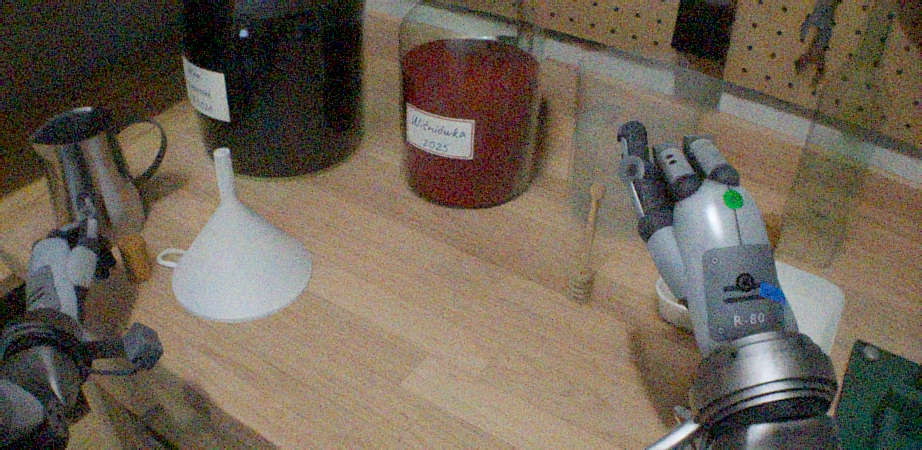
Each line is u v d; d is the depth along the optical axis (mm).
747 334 310
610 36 794
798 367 281
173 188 736
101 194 626
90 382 783
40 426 395
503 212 717
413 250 667
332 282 630
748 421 285
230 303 585
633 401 534
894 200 691
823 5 609
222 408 519
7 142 907
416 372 552
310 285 626
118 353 453
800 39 675
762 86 723
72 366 449
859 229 715
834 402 531
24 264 637
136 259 603
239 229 586
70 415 1002
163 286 618
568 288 620
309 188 741
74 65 1051
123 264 609
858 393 522
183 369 545
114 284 617
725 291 313
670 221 344
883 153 694
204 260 589
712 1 663
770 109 746
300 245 655
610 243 683
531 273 646
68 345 455
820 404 286
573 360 566
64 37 1017
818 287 606
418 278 637
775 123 750
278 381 540
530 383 546
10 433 367
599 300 621
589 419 520
